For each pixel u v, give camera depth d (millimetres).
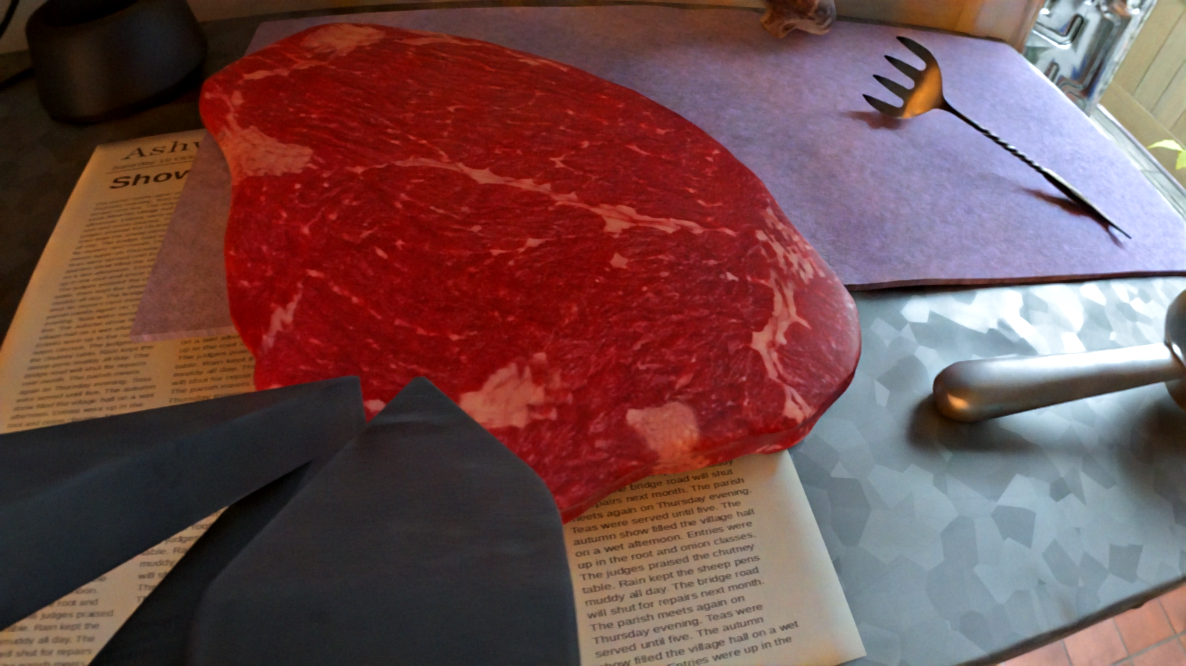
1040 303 227
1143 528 167
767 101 290
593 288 180
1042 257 240
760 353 172
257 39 299
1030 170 283
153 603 67
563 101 243
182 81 267
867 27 368
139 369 175
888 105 293
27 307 185
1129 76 2284
